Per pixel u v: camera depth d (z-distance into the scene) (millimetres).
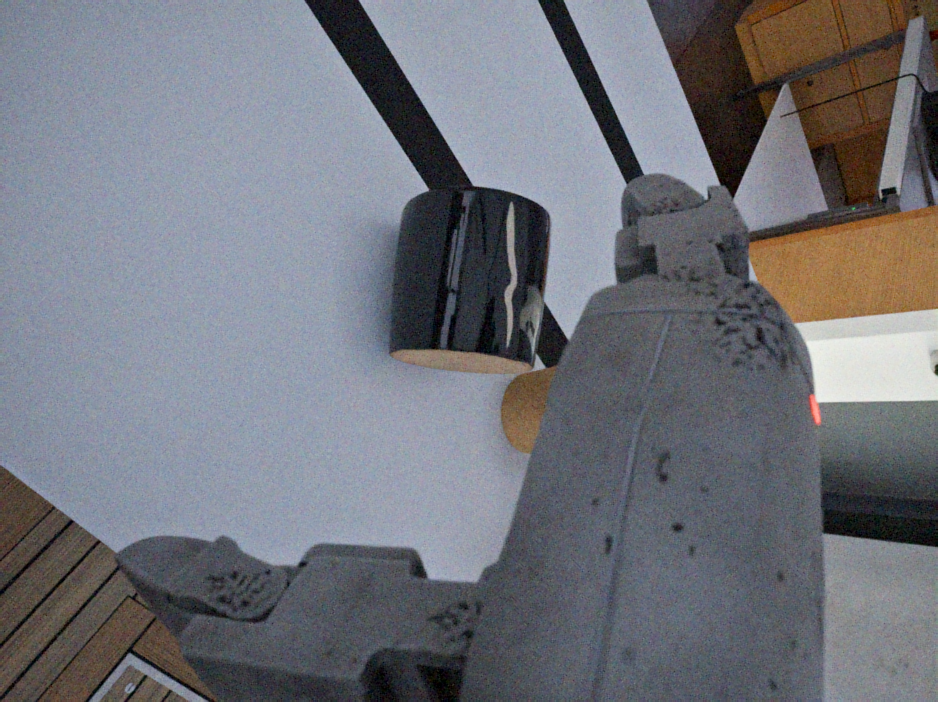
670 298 93
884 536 1162
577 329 96
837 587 943
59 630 826
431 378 344
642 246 122
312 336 292
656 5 2250
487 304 271
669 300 92
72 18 227
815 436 80
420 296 280
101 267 230
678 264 109
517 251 276
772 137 2403
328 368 298
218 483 256
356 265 313
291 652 88
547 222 292
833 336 815
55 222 220
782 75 2585
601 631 61
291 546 278
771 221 2323
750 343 79
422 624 87
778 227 1748
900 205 1514
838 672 854
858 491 1109
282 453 278
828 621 913
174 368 246
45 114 219
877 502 533
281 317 282
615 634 60
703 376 76
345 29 317
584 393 81
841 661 863
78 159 226
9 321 208
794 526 65
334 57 311
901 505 519
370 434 313
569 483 72
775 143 2424
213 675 94
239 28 275
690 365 78
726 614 58
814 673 61
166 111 250
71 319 221
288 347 283
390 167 333
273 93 285
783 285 1355
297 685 87
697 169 617
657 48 572
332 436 297
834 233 1391
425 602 90
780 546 62
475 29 390
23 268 212
